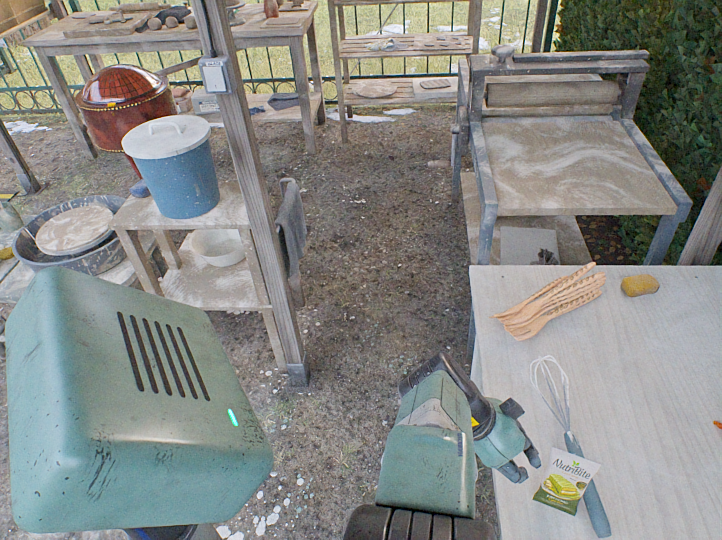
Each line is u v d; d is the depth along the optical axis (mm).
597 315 1268
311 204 3075
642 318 1253
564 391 1041
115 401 234
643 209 1519
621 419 1046
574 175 1671
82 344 251
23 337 266
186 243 2150
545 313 1283
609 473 961
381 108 4073
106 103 2246
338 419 1938
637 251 2407
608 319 1256
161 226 1612
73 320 262
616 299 1307
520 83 1929
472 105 1927
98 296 295
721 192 1355
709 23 1772
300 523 1650
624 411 1060
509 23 5619
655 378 1117
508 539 882
